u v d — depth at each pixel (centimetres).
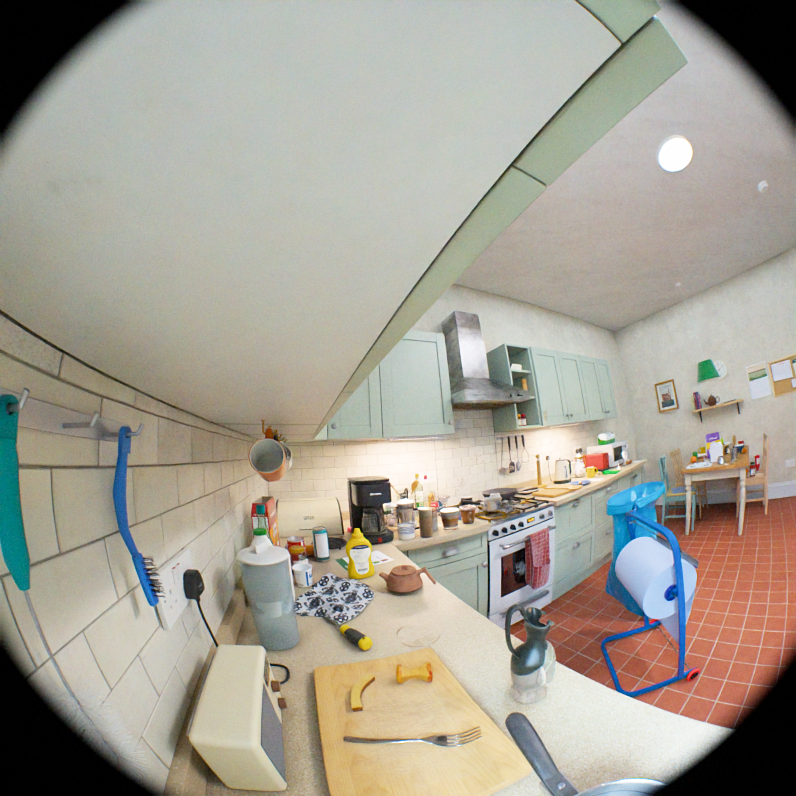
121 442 19.2
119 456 19.0
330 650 42.5
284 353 20.4
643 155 86.4
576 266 217.0
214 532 51.4
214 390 29.5
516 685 24.8
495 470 223.9
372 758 13.9
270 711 17.4
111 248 6.1
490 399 179.3
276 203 7.1
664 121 57.0
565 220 161.1
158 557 24.8
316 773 10.5
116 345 13.7
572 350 306.7
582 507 176.9
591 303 286.6
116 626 10.8
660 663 51.1
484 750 13.9
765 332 132.8
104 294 8.3
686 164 73.1
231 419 55.4
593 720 13.6
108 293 8.4
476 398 175.3
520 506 171.5
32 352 7.9
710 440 181.4
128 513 20.6
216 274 9.9
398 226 9.0
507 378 217.8
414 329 227.2
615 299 271.5
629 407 343.8
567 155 5.6
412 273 12.0
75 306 8.0
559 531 163.4
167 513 30.9
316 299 13.5
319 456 177.5
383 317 16.2
